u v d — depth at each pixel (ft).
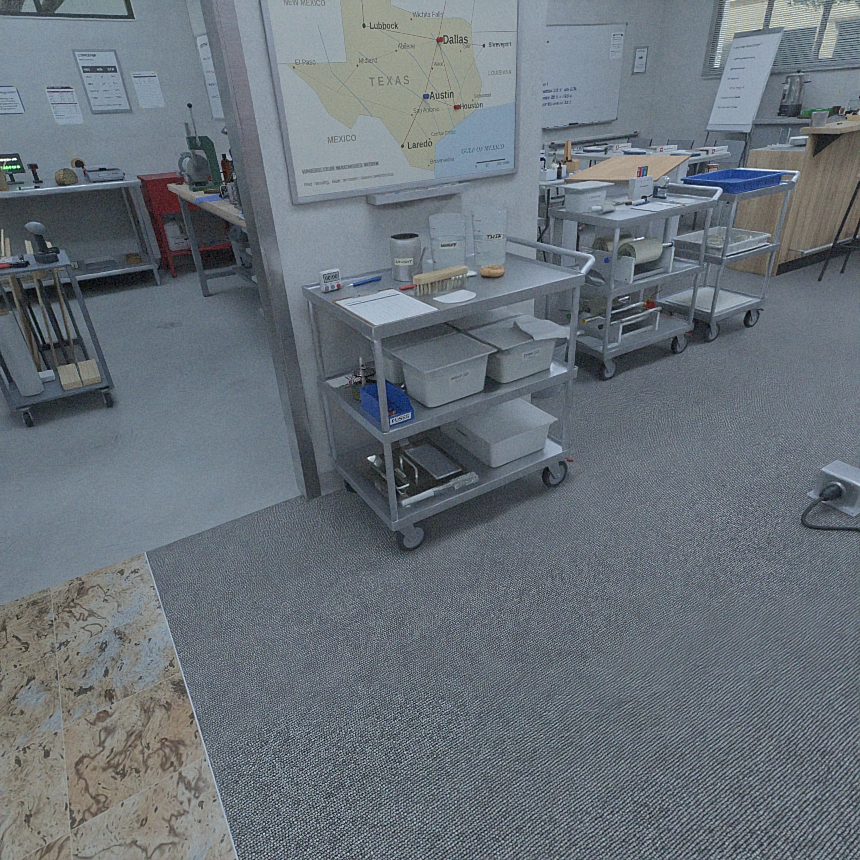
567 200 10.506
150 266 17.998
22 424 10.725
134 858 4.514
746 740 5.036
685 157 15.059
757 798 4.648
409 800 4.736
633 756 4.953
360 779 4.897
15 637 6.428
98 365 11.733
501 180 7.919
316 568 7.069
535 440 7.825
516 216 8.272
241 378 12.020
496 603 6.447
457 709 5.385
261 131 6.181
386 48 6.476
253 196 6.345
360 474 7.693
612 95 27.344
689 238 12.513
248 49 5.853
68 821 4.774
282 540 7.549
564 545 7.197
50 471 9.294
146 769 5.084
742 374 10.998
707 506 7.716
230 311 15.872
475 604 6.449
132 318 15.724
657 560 6.903
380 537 7.498
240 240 17.594
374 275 7.365
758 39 23.131
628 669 5.662
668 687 5.483
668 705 5.330
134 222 19.155
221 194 13.023
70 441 10.094
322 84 6.277
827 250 16.819
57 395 10.600
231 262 20.634
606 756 4.961
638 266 11.381
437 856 4.396
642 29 26.865
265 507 8.178
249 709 5.503
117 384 12.056
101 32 17.267
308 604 6.578
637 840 4.429
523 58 7.410
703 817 4.545
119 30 17.450
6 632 6.497
